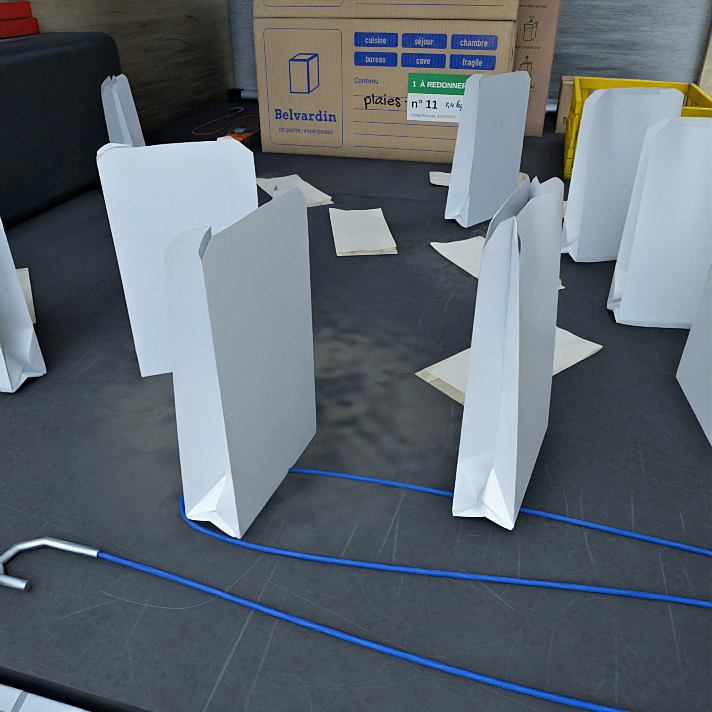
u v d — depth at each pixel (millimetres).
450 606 455
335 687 403
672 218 754
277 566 487
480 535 514
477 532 516
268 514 534
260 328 471
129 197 610
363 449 607
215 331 412
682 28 1899
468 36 1367
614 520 526
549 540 508
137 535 513
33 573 479
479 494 512
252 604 453
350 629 439
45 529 518
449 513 535
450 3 1346
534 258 488
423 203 1254
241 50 2271
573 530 517
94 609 452
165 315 685
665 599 455
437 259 1009
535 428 546
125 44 1664
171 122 1940
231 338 434
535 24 1638
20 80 1093
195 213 639
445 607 455
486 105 1033
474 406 476
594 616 447
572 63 2028
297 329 535
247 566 487
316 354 758
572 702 389
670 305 797
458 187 1124
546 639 432
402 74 1442
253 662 418
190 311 425
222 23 2171
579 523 520
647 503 543
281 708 391
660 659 417
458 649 426
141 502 546
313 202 1253
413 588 469
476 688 402
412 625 442
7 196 1103
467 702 394
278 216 463
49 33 1316
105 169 590
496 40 1357
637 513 533
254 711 389
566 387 697
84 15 1493
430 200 1271
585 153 943
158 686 403
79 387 698
